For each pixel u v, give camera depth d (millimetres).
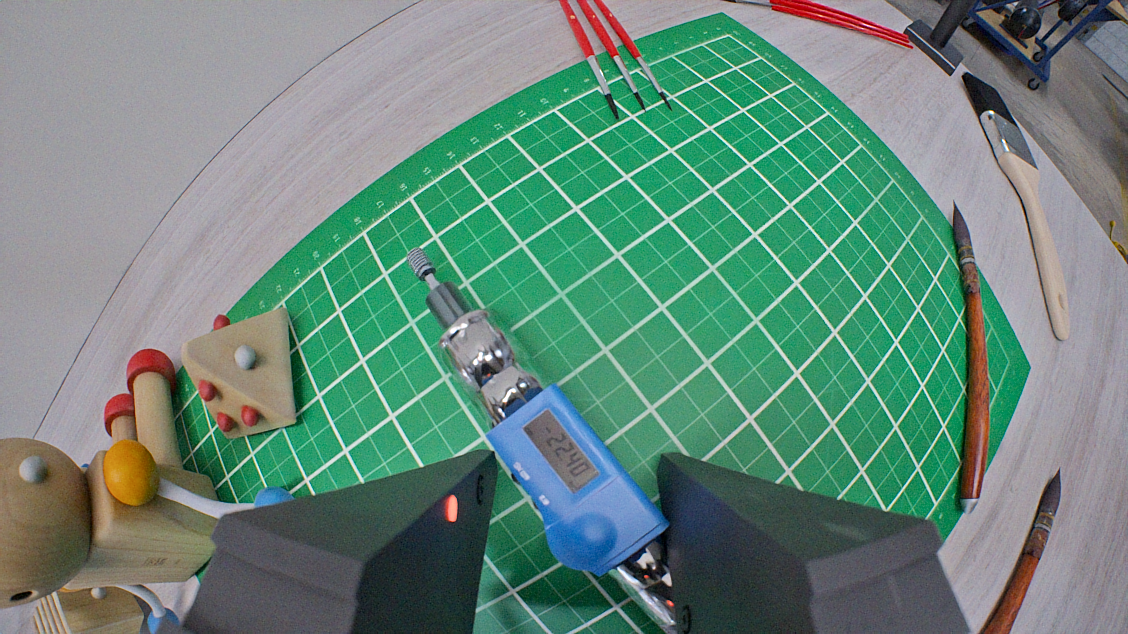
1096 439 104
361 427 146
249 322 133
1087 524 90
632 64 192
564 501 108
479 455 116
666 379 144
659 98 183
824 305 148
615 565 102
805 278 152
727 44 196
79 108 95
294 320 161
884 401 134
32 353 133
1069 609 77
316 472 141
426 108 194
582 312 153
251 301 166
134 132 137
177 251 187
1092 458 101
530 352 150
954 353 136
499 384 122
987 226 156
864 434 131
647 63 191
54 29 63
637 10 213
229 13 137
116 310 182
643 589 103
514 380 123
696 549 80
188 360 103
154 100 136
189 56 137
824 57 198
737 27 203
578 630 119
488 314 133
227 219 188
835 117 177
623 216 164
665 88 185
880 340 142
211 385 112
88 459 146
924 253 151
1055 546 92
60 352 157
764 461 133
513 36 209
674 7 214
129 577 80
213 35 140
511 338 132
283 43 188
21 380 130
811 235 157
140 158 153
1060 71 1471
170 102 148
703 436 138
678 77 187
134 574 82
